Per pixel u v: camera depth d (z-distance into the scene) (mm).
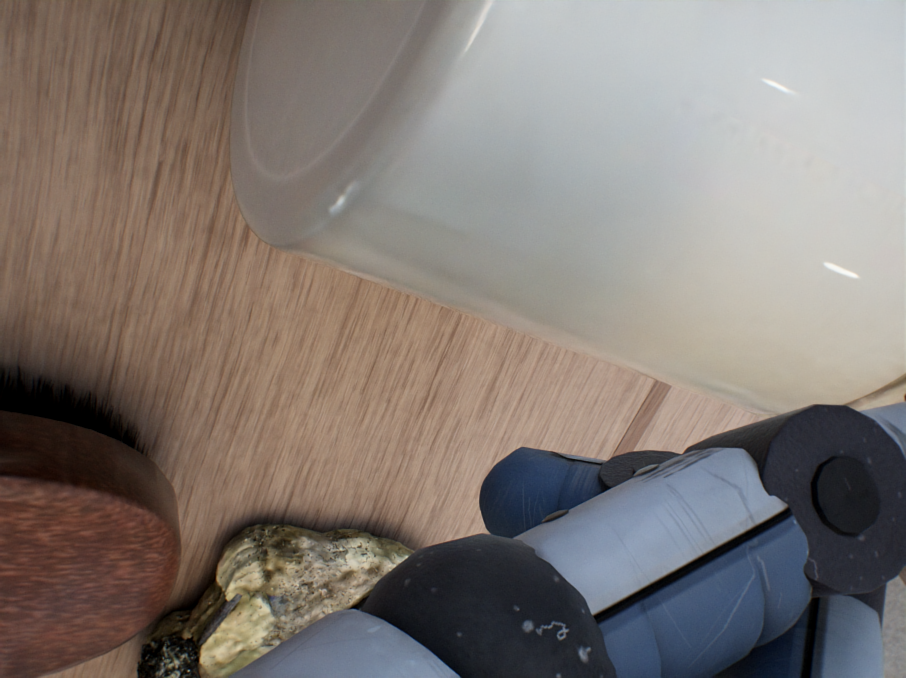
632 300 168
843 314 173
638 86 144
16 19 211
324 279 261
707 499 88
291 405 282
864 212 163
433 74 137
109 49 218
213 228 247
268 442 288
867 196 162
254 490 297
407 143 142
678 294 167
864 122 157
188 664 305
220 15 219
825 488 91
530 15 136
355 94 152
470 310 178
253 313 263
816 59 152
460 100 139
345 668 74
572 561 83
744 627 87
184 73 224
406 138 142
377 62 149
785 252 163
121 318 255
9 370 257
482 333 282
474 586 79
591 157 147
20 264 242
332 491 303
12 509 231
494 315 178
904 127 160
